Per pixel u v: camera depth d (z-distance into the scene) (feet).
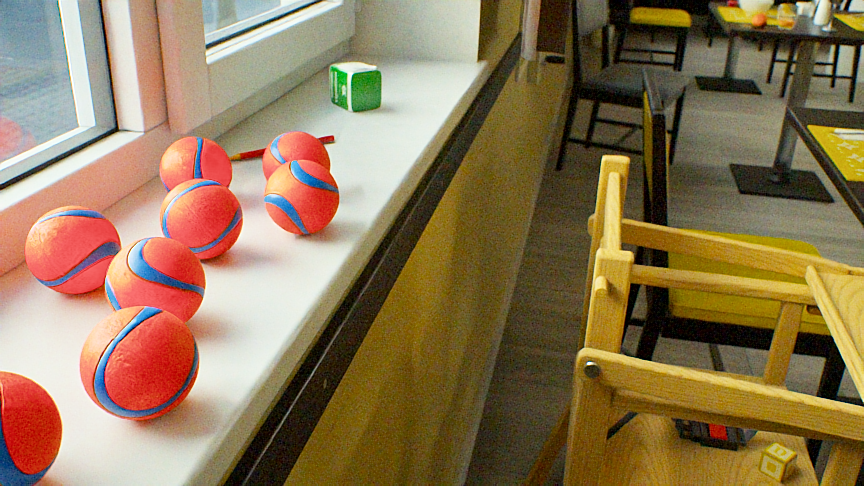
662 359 7.738
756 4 11.315
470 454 6.256
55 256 1.830
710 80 18.458
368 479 3.024
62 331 1.798
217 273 2.079
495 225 6.608
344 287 2.179
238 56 3.029
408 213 3.014
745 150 13.897
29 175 2.212
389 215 2.599
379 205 2.538
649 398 3.077
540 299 8.752
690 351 7.887
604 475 3.499
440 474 5.043
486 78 4.987
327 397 2.200
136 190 2.584
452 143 3.813
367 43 4.590
